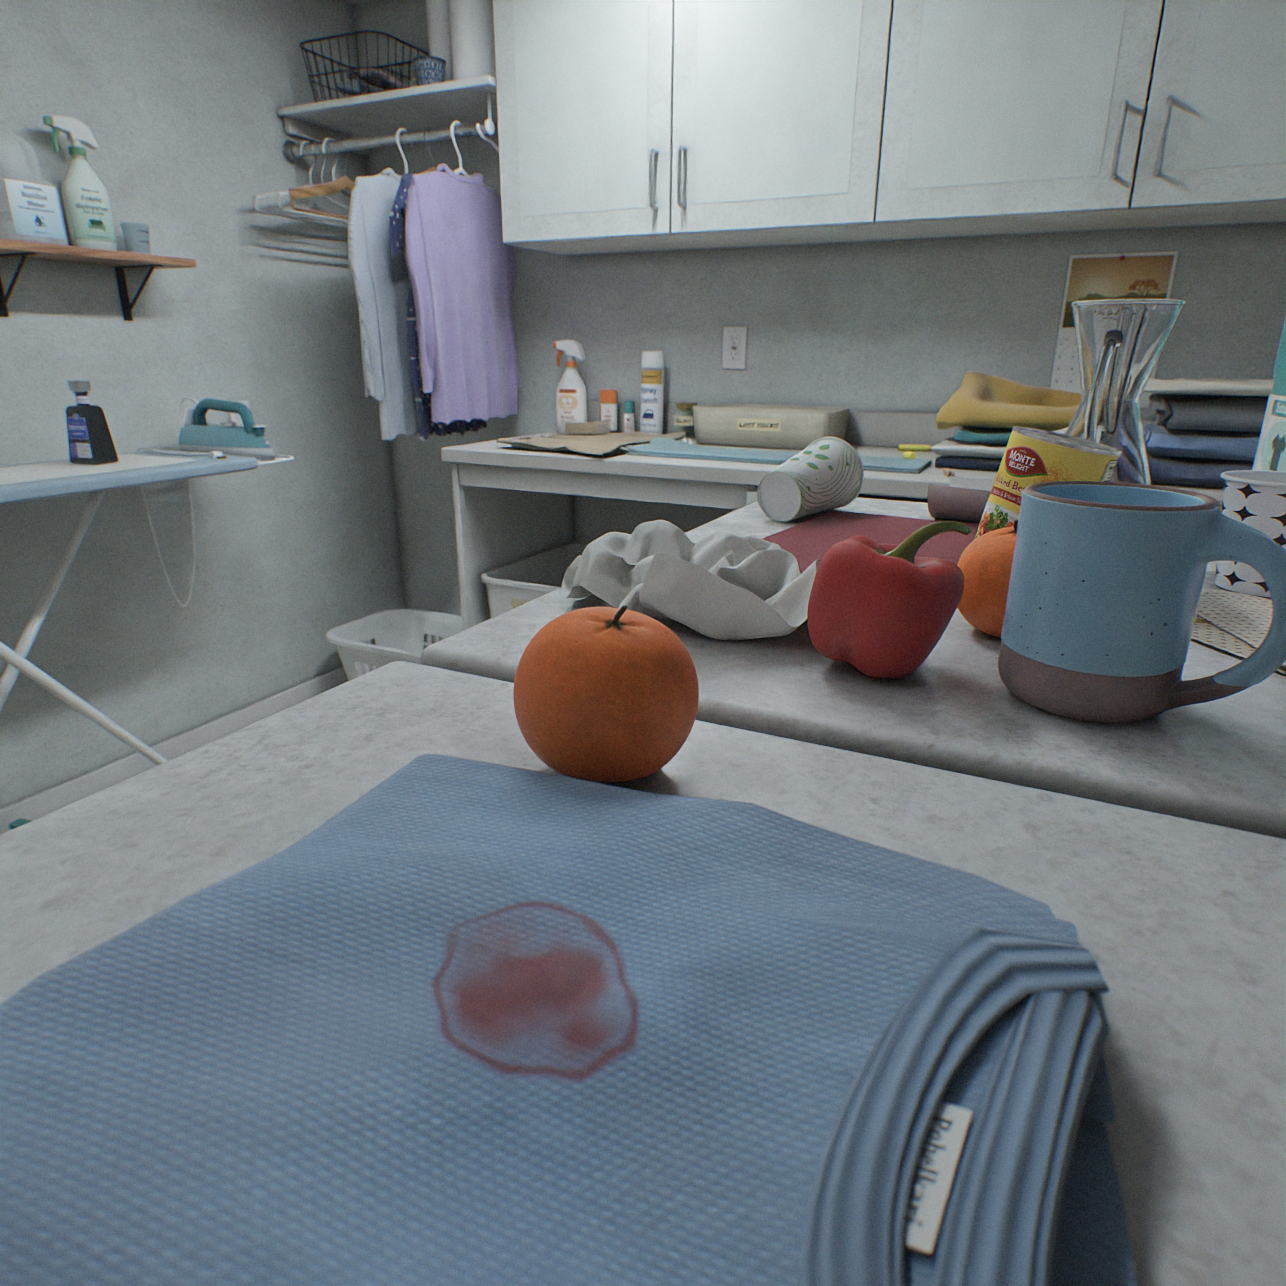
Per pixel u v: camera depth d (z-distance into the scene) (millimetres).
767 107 1912
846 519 892
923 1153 170
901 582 427
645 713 322
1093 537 381
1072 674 401
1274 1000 235
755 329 2390
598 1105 181
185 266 2114
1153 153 1637
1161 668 394
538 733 330
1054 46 1656
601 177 2125
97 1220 150
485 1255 150
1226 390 1563
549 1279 147
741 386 2454
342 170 2712
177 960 215
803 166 1914
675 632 539
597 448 2066
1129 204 1690
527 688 331
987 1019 202
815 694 443
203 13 2238
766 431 2230
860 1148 170
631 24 1990
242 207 2420
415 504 3111
